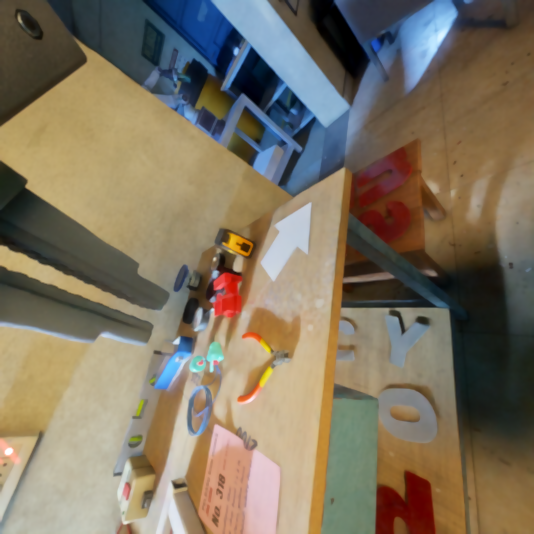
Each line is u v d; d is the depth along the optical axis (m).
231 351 0.380
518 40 0.894
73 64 0.057
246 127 3.142
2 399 0.475
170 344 0.639
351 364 0.795
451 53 1.129
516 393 0.595
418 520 0.521
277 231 0.395
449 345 0.594
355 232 0.354
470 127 0.928
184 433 0.416
